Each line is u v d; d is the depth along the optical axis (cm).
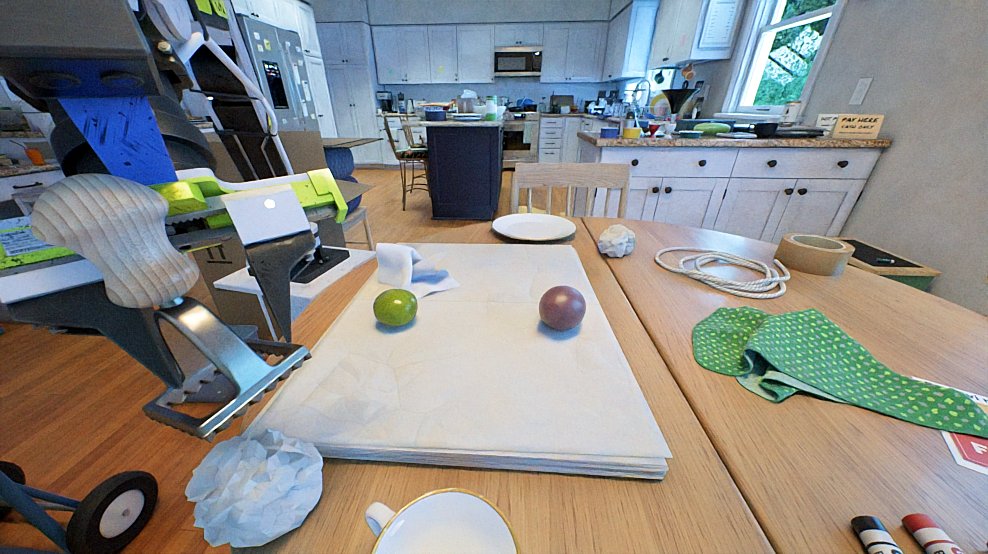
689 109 324.2
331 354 41.1
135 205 13.8
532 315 48.6
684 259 69.8
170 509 100.1
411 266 53.5
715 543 25.2
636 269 67.1
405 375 37.9
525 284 57.0
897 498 28.1
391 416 32.9
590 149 186.1
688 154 167.4
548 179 113.3
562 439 30.6
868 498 28.1
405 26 542.2
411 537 22.6
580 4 510.4
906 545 25.1
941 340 46.7
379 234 312.6
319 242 71.1
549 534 25.8
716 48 274.4
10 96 218.6
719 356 43.6
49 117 172.2
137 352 16.7
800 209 176.5
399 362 39.8
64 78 12.2
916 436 33.3
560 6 513.2
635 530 26.0
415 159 360.1
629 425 31.9
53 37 11.0
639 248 76.9
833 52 187.4
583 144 204.9
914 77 149.1
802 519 26.7
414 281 57.7
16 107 221.7
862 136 161.5
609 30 521.1
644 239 82.0
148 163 16.6
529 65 547.0
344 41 533.1
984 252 125.4
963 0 133.5
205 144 20.4
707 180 172.4
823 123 176.4
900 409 35.7
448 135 315.5
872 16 167.5
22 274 14.9
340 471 30.3
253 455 25.4
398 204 406.8
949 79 137.1
